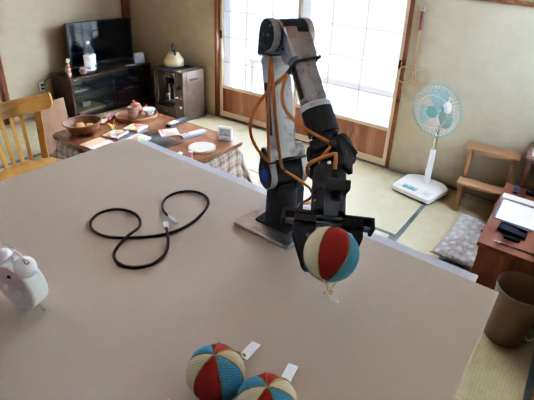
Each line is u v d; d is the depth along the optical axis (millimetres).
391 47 2966
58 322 683
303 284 801
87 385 580
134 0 4388
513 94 2552
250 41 3746
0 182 1111
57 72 4062
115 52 4316
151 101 4655
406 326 709
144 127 2754
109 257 847
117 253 860
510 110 2599
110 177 1159
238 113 4135
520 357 1670
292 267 845
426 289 796
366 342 677
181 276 807
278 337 682
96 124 2612
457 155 2932
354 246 579
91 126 2583
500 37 2476
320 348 664
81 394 566
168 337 671
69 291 751
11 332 655
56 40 4018
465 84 2719
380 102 3182
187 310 728
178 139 2610
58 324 679
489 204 2857
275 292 778
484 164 2833
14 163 2064
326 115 734
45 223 944
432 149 2891
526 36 2384
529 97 2499
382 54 3028
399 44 2922
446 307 752
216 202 1060
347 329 702
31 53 3862
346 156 720
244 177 2713
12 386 567
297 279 813
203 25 3932
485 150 2601
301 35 761
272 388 504
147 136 2604
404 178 3065
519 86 2513
